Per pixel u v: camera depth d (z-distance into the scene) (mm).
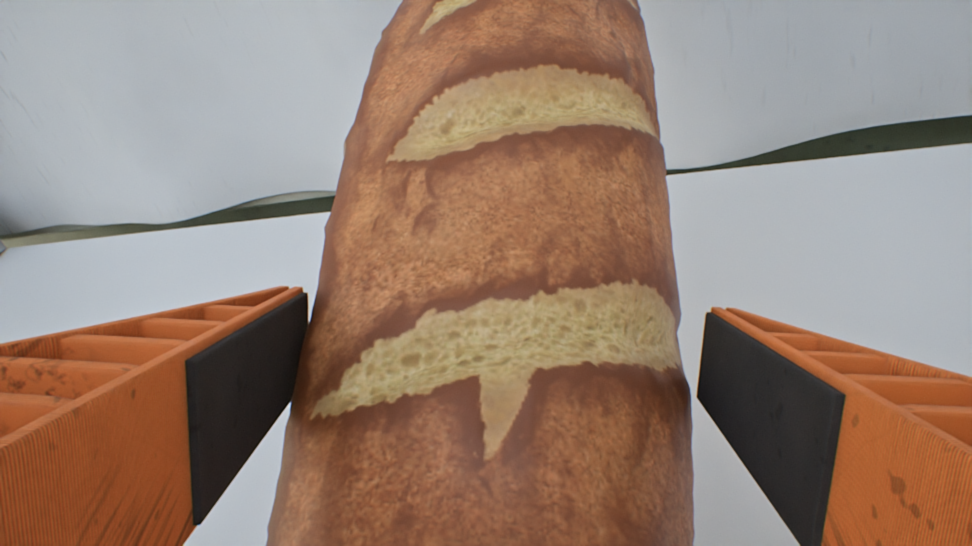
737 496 167
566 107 129
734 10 273
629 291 106
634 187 119
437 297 99
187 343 71
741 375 91
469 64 126
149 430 61
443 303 98
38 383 62
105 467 54
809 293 222
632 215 115
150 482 62
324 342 104
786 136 305
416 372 96
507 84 124
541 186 110
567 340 98
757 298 227
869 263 226
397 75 139
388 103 134
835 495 67
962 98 286
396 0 305
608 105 132
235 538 198
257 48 365
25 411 52
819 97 296
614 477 88
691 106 298
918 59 281
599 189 114
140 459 60
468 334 97
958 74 281
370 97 140
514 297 98
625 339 104
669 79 295
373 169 122
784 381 78
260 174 421
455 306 97
